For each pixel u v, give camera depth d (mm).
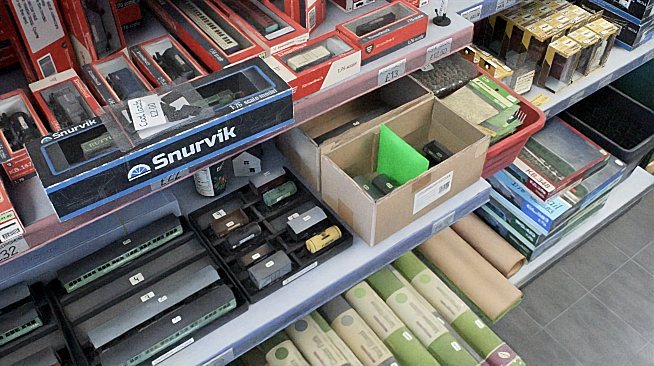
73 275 1059
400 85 1369
